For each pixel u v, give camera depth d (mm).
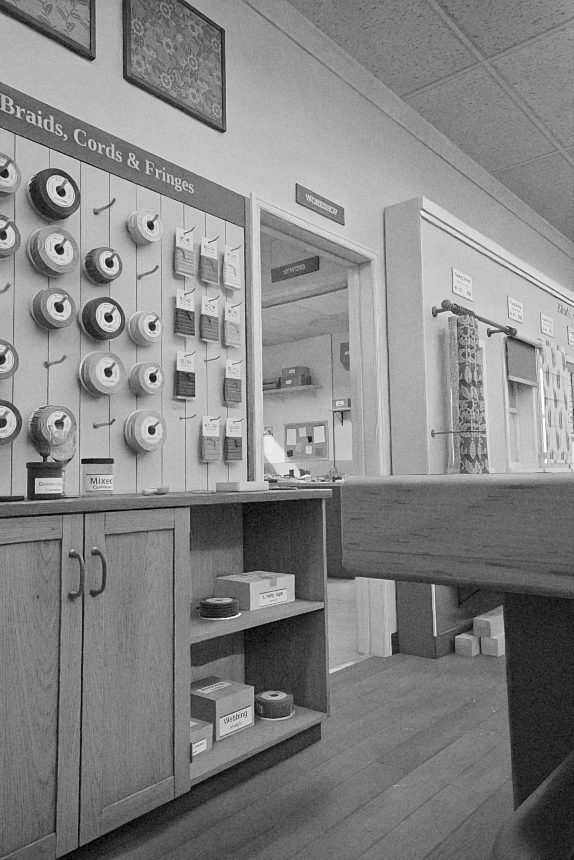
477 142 4180
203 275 2384
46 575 1488
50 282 1949
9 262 1856
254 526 2518
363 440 3435
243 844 1649
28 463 1592
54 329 1921
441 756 2135
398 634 3386
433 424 3418
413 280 3436
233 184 2684
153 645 1701
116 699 1607
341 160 3310
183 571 1784
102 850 1614
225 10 2720
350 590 5250
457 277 3745
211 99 2592
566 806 189
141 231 2144
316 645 2300
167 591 1747
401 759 2116
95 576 1576
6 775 1394
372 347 3434
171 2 2465
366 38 3181
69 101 2119
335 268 3893
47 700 1472
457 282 3741
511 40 3226
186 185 2390
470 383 3392
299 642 2349
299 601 2312
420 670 3068
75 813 1500
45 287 1935
